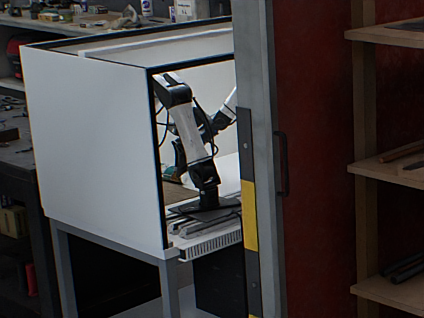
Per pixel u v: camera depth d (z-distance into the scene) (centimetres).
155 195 283.4
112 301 369.4
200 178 306.6
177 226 301.5
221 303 351.1
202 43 367.9
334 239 268.8
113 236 305.5
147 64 350.0
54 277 345.2
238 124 251.2
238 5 239.3
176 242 296.0
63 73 297.0
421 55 282.7
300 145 249.4
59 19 573.0
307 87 246.8
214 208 310.3
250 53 241.4
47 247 340.2
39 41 612.4
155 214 286.1
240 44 242.8
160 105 358.6
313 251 262.7
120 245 306.2
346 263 275.5
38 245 340.8
